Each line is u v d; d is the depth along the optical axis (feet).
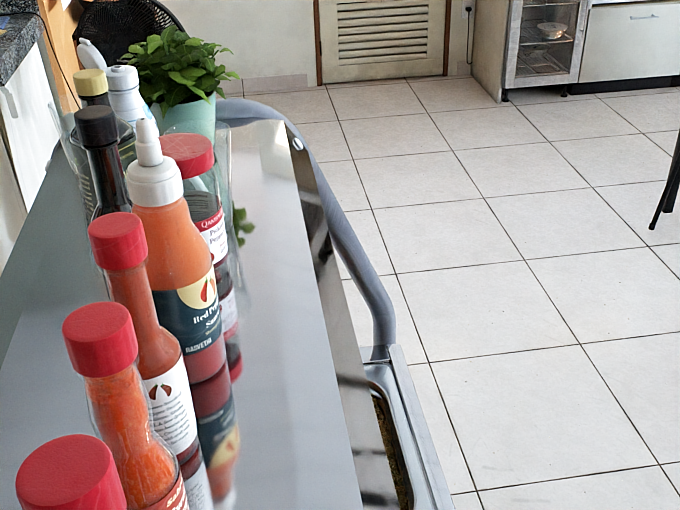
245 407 1.614
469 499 6.234
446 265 9.264
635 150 11.952
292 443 1.522
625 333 8.033
